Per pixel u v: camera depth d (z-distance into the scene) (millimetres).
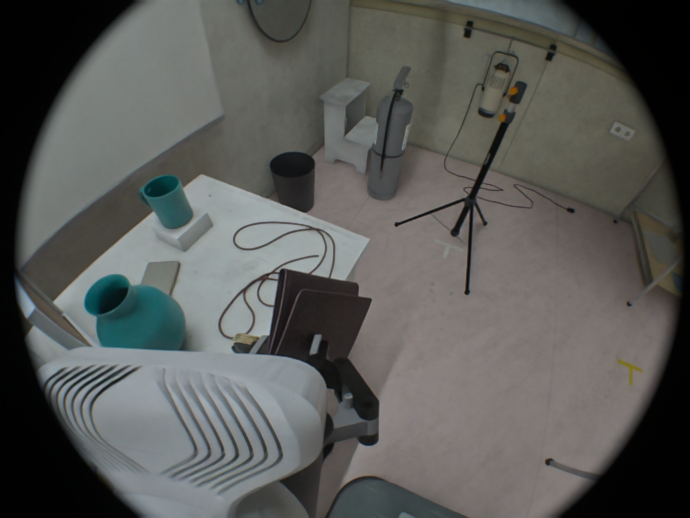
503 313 1444
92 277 609
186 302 587
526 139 1940
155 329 418
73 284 594
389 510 708
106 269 625
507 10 9452
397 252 1661
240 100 1350
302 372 75
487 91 1691
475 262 1643
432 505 717
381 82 2121
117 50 668
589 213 1989
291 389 67
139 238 688
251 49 1267
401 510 709
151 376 67
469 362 1280
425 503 720
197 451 66
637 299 1436
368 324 1375
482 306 1465
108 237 1003
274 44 1384
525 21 1506
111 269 626
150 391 64
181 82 909
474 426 1112
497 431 1099
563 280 1591
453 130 2143
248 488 66
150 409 62
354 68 2129
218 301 593
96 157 754
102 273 618
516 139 1973
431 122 2175
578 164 1877
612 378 1231
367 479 939
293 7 1331
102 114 719
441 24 1672
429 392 1194
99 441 66
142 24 692
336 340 277
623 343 1347
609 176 1818
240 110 1378
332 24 1747
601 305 1493
